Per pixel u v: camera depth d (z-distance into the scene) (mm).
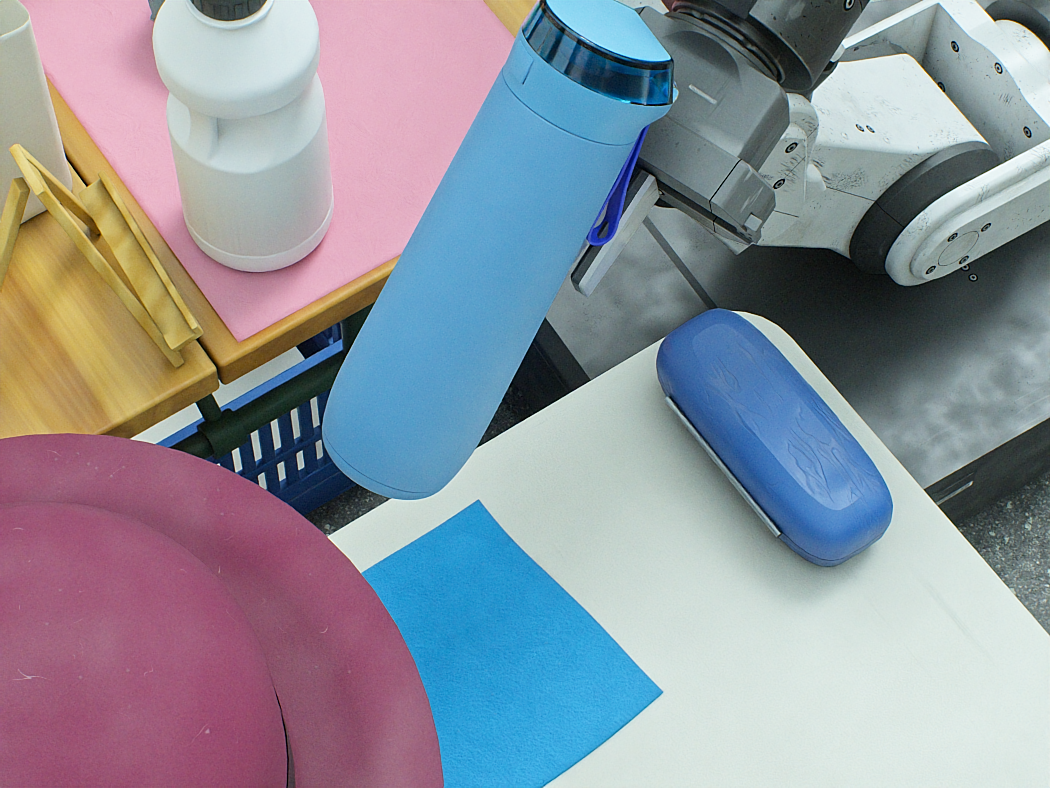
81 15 1405
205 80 1161
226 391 2083
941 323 1961
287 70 1168
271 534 1004
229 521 1008
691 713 1190
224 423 1529
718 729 1185
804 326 1956
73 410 1271
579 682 1196
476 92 1382
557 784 1169
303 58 1173
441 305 1018
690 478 1258
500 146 985
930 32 1954
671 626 1214
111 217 1298
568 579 1226
